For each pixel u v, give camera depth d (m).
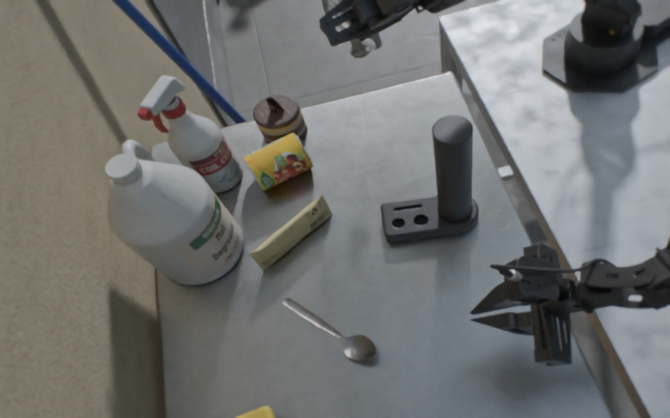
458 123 0.772
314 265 0.985
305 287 0.966
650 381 0.838
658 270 0.595
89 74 1.069
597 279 0.630
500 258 0.936
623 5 0.995
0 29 0.815
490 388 0.836
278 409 0.870
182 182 0.852
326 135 1.127
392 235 0.960
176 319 0.975
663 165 1.014
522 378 0.836
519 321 0.683
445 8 0.711
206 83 1.338
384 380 0.866
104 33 1.206
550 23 1.230
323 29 0.786
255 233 1.037
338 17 0.799
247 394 0.889
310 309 0.944
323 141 1.120
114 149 1.081
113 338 0.871
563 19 1.229
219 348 0.935
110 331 0.868
